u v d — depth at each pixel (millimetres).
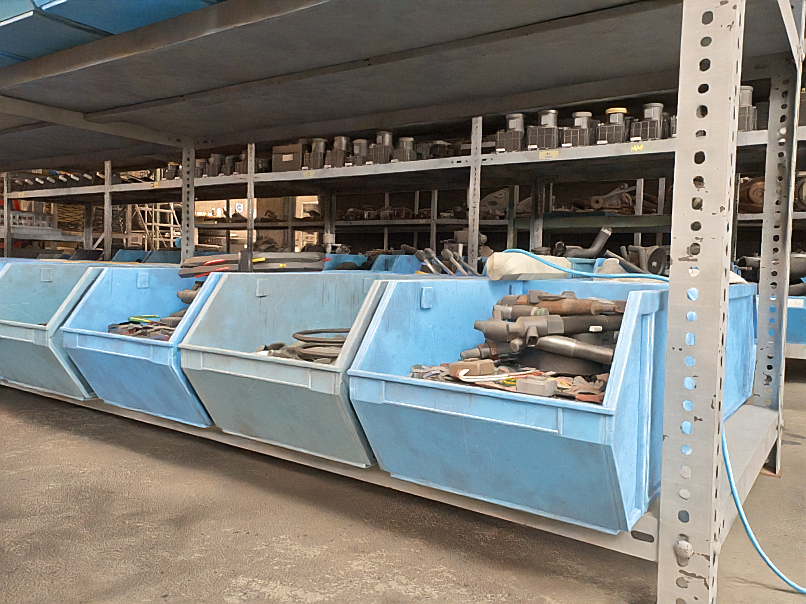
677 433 559
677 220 555
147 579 644
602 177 2736
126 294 986
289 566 677
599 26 895
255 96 1322
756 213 4066
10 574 651
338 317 989
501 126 2999
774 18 907
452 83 1241
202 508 827
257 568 671
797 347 1840
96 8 927
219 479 936
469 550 725
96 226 8481
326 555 703
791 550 757
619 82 1187
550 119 2286
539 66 1127
